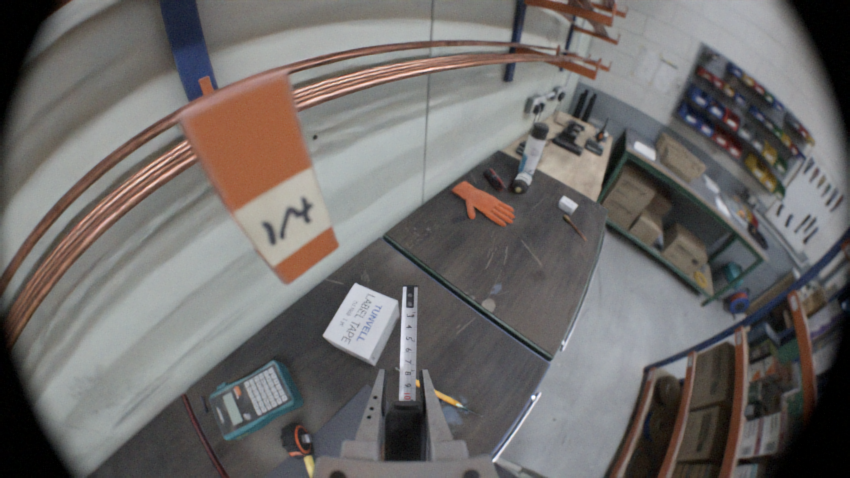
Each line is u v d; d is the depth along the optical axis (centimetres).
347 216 53.6
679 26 83.5
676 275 164.2
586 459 78.9
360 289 47.2
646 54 121.6
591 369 118.0
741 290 114.3
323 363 43.5
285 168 6.2
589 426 93.0
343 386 40.8
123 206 6.6
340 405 38.0
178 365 29.9
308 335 47.3
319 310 51.7
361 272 59.4
